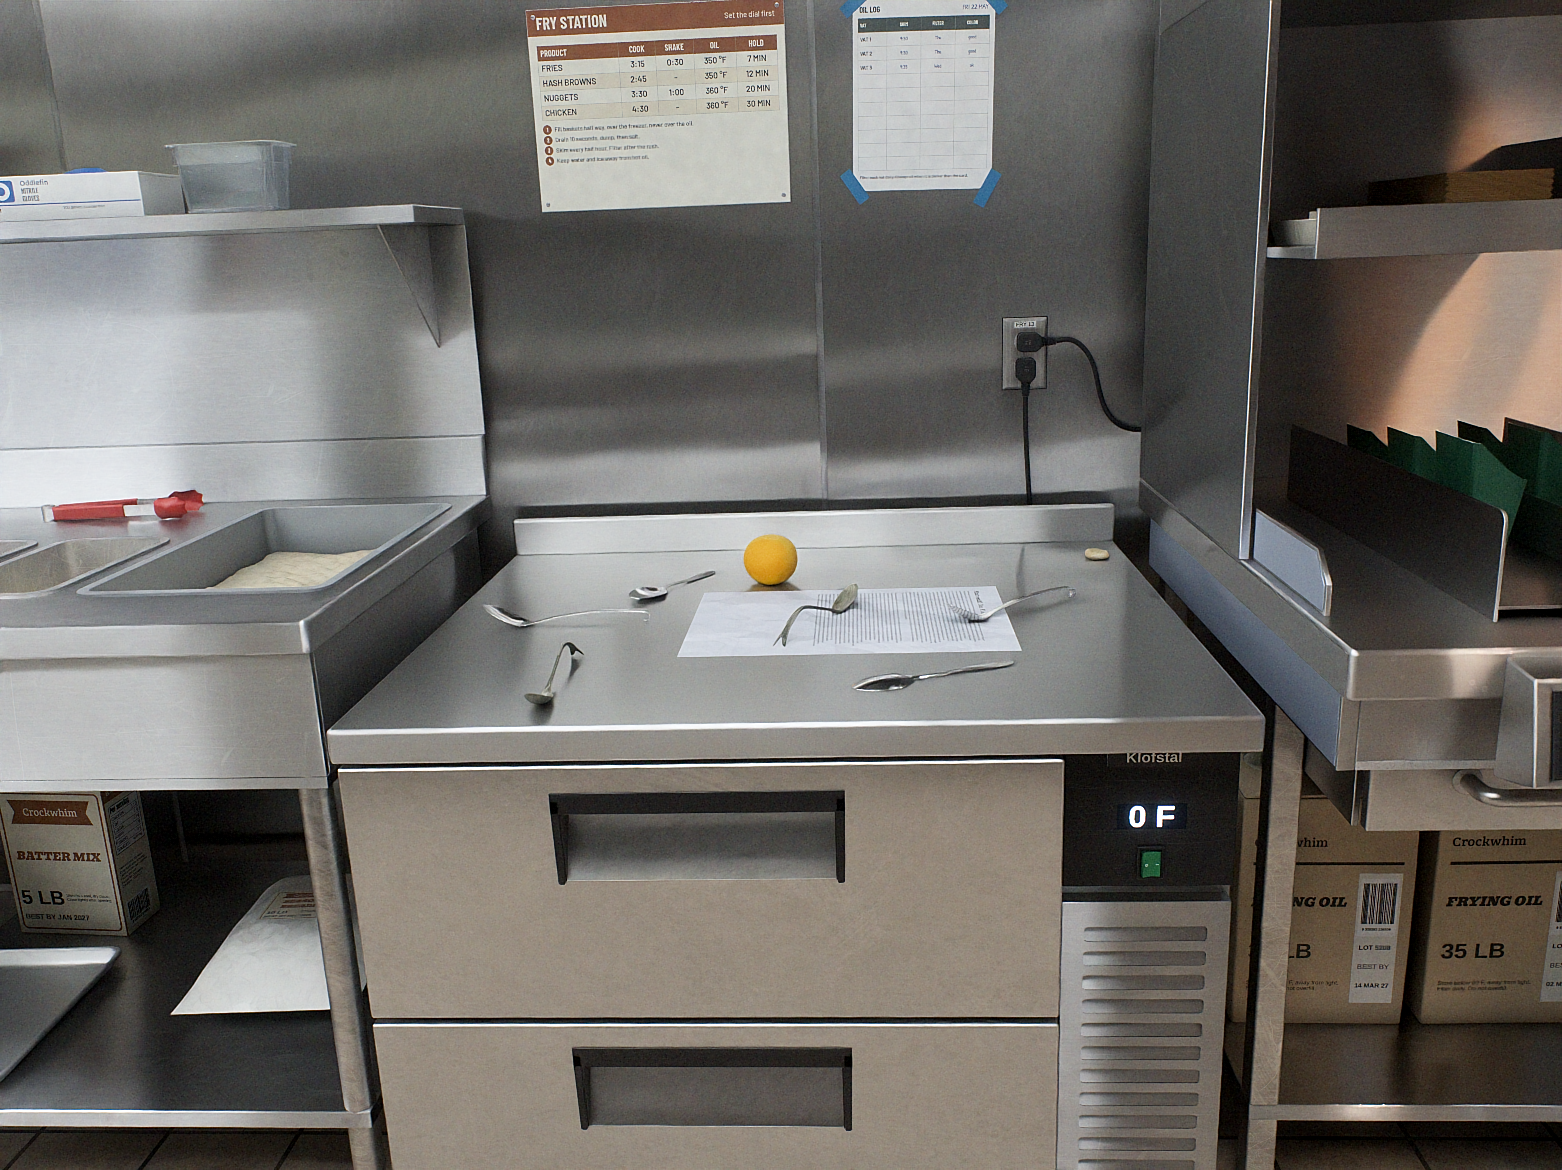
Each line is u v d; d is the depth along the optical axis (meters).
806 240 2.030
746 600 1.798
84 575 1.651
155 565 1.729
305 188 2.052
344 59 1.998
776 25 1.946
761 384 2.093
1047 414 2.080
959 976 1.394
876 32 1.943
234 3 1.985
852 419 2.100
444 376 2.086
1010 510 2.055
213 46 2.004
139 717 1.489
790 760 1.347
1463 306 1.926
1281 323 1.947
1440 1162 1.790
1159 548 1.971
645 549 2.106
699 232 2.036
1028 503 2.098
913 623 1.659
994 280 2.030
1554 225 1.259
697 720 1.349
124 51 2.013
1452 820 1.332
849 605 1.722
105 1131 1.965
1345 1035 1.762
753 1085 1.468
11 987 1.926
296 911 1.931
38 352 2.114
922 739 1.324
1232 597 1.588
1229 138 1.519
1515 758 1.157
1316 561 1.303
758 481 2.136
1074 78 1.946
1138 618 1.644
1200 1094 1.479
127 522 2.009
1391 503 1.482
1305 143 1.879
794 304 2.057
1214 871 1.403
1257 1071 1.619
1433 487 1.372
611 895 1.392
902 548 2.067
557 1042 1.444
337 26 1.986
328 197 2.054
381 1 1.972
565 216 2.041
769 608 1.754
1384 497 1.501
